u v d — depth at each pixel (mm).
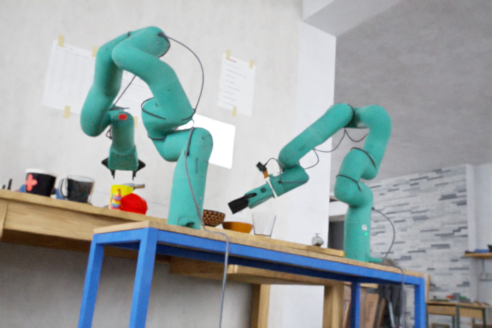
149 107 1404
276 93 2785
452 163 6194
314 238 2113
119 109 1560
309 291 2661
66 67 2148
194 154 1383
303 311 2615
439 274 6107
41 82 2079
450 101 4479
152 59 1303
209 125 2500
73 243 1983
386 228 6960
